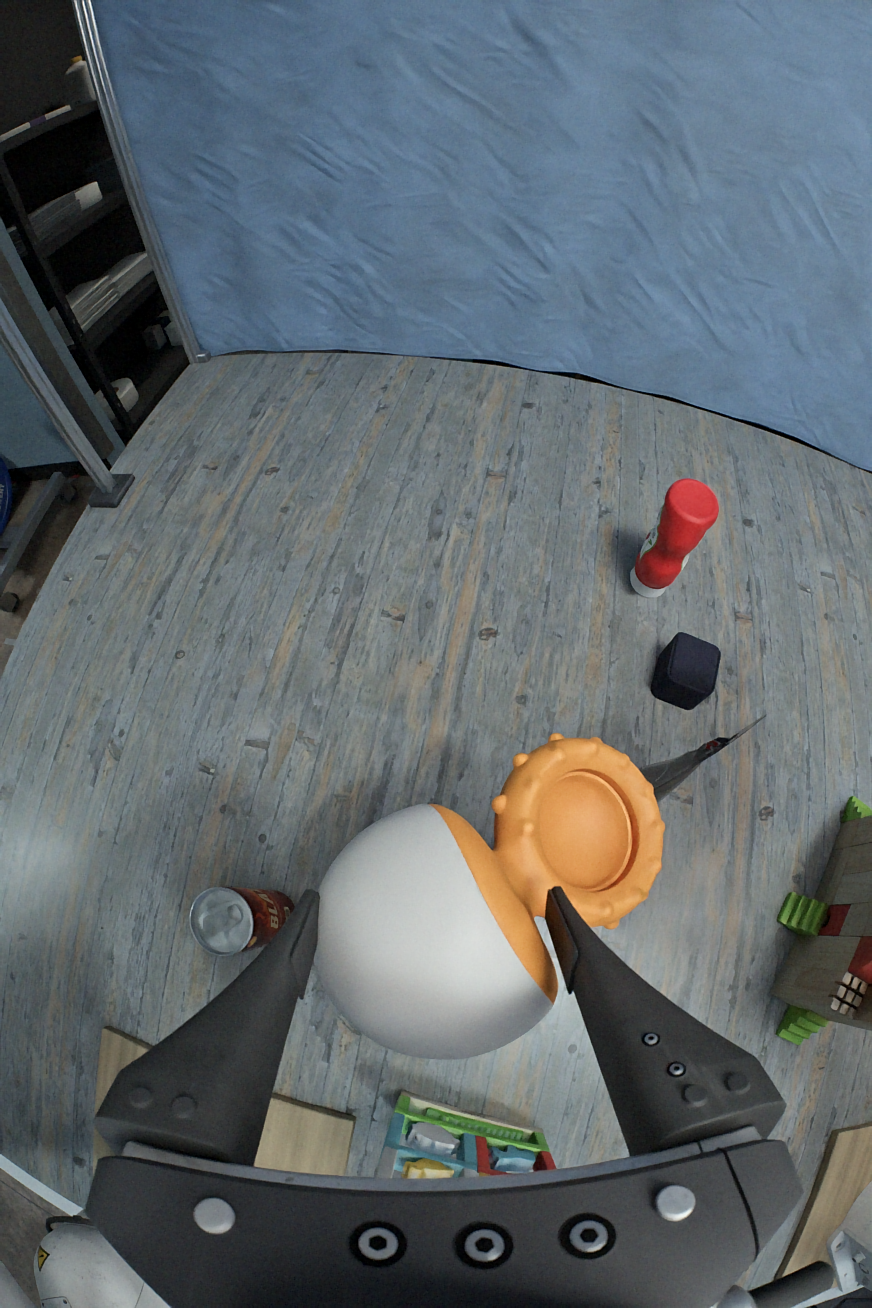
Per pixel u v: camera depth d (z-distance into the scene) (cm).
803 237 38.9
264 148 38.6
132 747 50.5
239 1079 7.1
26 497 175.0
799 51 14.8
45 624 55.6
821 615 58.4
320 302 65.1
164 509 61.8
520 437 66.5
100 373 145.2
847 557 62.2
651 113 30.1
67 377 129.5
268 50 23.8
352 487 62.7
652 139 33.5
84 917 43.9
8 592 147.0
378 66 27.7
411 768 50.7
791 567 60.8
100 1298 12.2
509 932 12.2
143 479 64.0
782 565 60.8
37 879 44.8
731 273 48.2
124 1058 37.9
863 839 43.4
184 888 45.8
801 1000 37.6
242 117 33.3
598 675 54.5
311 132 36.9
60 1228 16.3
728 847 48.5
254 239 53.0
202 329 69.0
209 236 52.1
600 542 60.5
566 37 22.3
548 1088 40.4
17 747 49.9
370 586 57.5
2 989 39.7
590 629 56.3
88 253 134.6
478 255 55.2
